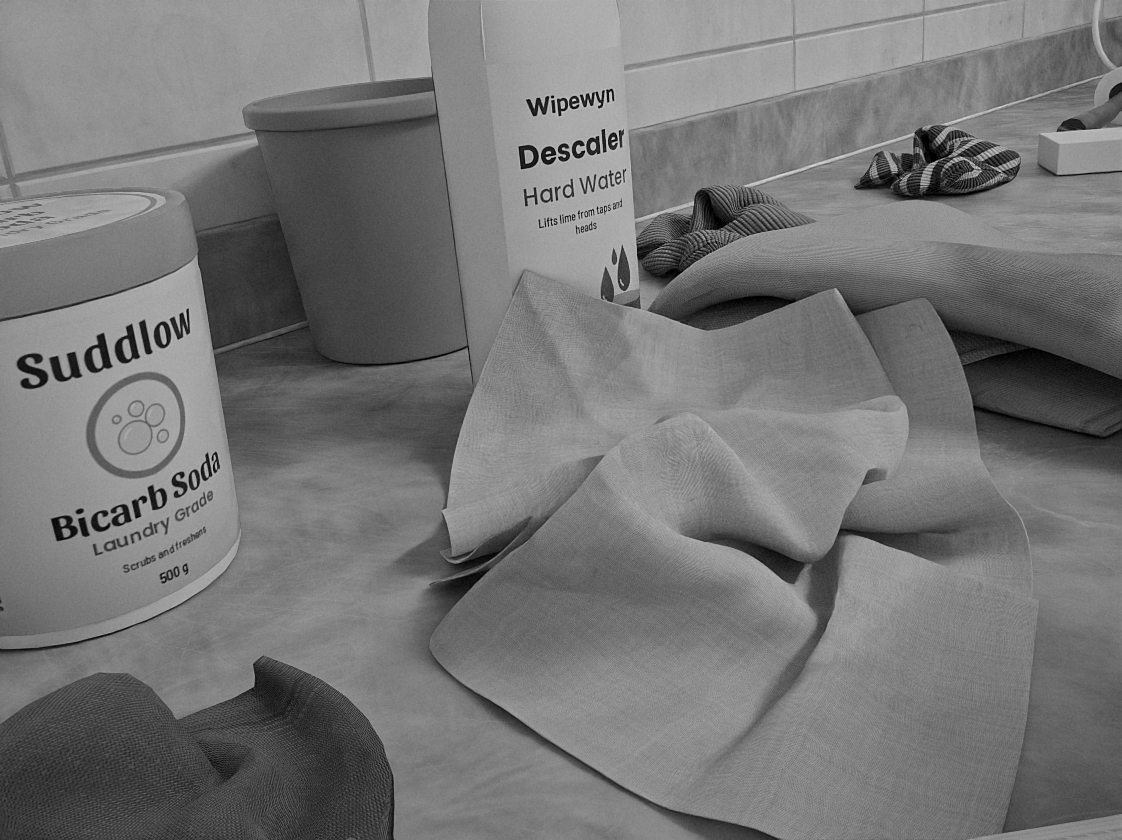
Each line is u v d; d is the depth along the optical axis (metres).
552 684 0.272
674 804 0.228
